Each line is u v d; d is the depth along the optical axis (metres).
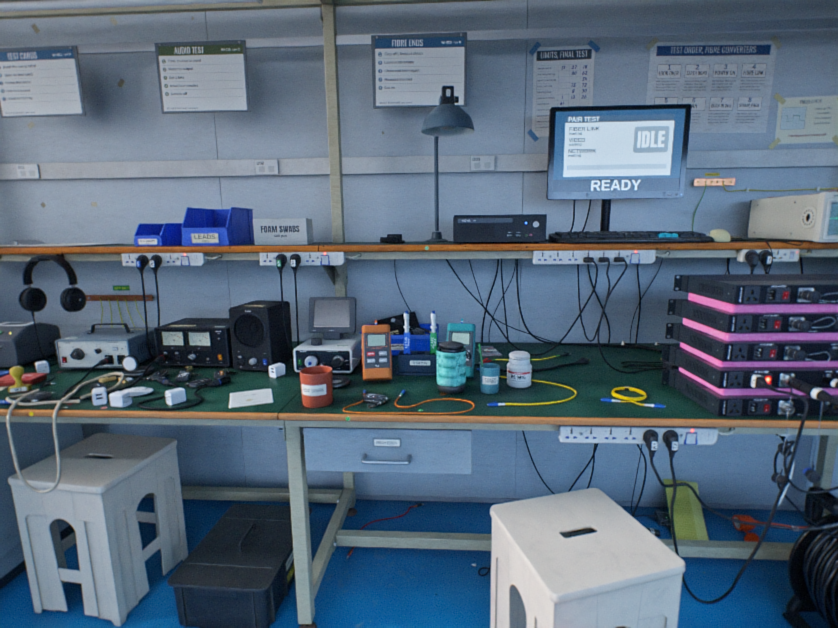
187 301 1.917
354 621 1.402
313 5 1.592
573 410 1.146
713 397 1.115
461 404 1.191
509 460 1.959
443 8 1.665
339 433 1.185
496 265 1.817
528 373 1.299
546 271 1.810
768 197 1.634
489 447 1.954
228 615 1.364
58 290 1.942
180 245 1.599
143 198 1.852
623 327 1.831
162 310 1.931
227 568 1.406
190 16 1.720
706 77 1.654
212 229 1.517
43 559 1.407
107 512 1.338
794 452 1.003
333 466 1.202
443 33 1.578
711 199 1.727
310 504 1.996
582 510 1.178
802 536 1.326
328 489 1.889
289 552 1.520
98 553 1.364
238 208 1.612
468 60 1.691
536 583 0.988
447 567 1.620
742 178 1.708
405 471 1.193
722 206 1.730
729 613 1.418
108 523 1.342
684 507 1.825
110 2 1.434
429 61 1.596
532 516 1.156
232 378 1.415
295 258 1.463
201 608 1.368
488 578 1.568
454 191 1.776
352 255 1.498
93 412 1.170
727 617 1.403
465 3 1.658
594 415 1.115
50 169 1.834
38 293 1.535
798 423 1.068
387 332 1.392
